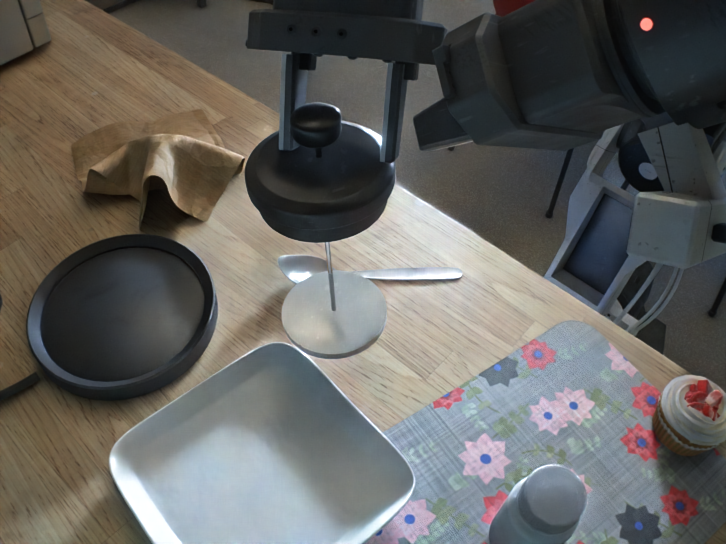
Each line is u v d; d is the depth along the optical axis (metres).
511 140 0.284
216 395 0.529
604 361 0.571
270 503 0.471
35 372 0.536
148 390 0.535
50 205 0.689
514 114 0.260
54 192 0.703
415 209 0.696
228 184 0.716
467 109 0.265
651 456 0.508
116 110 0.806
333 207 0.376
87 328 0.563
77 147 0.740
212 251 0.649
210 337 0.574
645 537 0.463
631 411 0.537
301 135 0.373
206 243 0.656
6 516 0.461
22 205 0.688
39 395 0.533
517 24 0.258
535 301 0.617
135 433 0.493
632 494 0.487
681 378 0.511
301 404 0.529
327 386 0.526
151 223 0.673
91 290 0.592
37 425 0.514
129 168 0.683
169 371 0.534
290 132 0.391
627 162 0.893
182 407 0.513
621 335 0.592
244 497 0.474
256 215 0.684
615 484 0.492
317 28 0.352
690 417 0.480
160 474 0.484
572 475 0.394
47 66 0.879
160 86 0.843
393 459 0.486
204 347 0.566
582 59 0.240
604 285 0.947
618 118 0.292
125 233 0.663
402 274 0.634
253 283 0.623
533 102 0.259
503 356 0.575
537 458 0.508
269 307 0.605
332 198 0.378
